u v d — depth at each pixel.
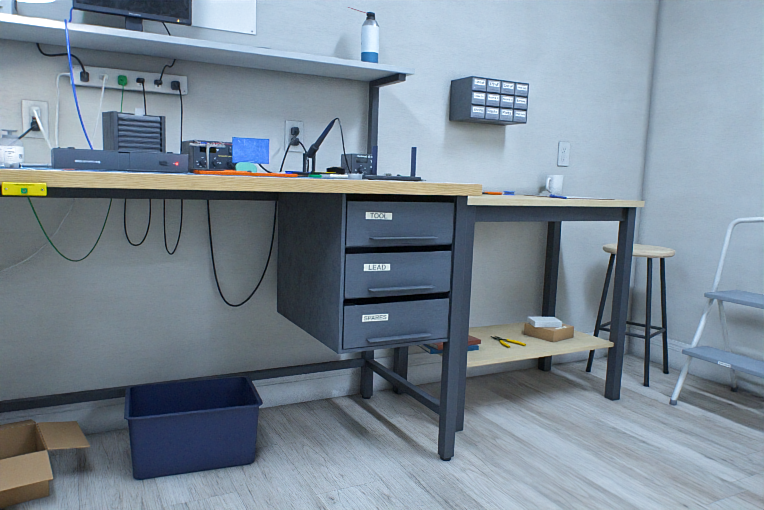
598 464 1.978
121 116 1.783
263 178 1.514
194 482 1.772
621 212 2.465
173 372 2.187
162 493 1.706
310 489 1.756
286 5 2.208
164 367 2.170
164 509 1.626
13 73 1.847
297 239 2.013
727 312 2.811
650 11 3.067
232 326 2.267
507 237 2.824
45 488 1.664
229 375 2.204
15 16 1.591
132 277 2.081
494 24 2.639
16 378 1.957
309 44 2.266
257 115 2.210
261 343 2.329
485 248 2.773
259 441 2.056
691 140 2.949
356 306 1.741
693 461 2.024
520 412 2.398
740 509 1.732
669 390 2.720
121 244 2.051
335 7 2.295
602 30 2.934
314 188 1.580
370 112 2.361
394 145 2.487
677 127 3.014
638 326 3.252
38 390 1.991
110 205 1.955
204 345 2.227
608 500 1.755
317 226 1.851
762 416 2.448
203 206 2.162
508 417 2.343
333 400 2.453
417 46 2.478
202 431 1.812
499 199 2.122
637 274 3.249
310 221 1.902
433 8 2.490
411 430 2.190
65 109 1.924
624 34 3.004
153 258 2.105
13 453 1.800
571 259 3.033
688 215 2.974
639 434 2.228
